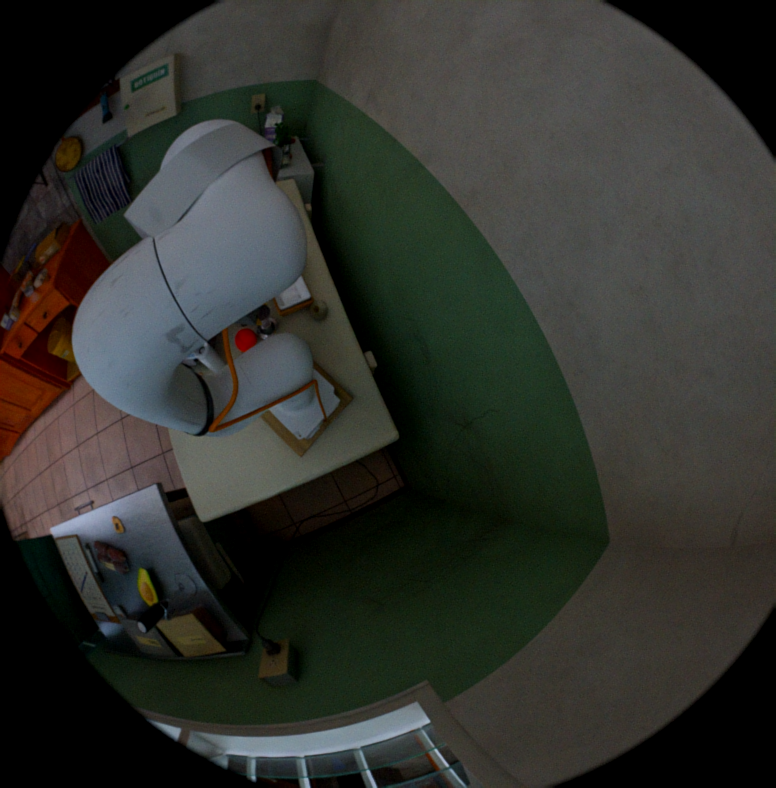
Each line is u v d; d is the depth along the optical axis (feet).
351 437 1.791
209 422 0.594
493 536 1.771
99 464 2.028
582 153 0.509
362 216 2.221
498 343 1.398
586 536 1.135
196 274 0.253
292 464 1.582
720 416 0.388
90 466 1.846
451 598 1.225
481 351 1.553
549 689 0.302
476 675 0.542
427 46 0.512
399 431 3.590
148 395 0.288
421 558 1.894
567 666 0.377
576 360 0.984
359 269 2.776
